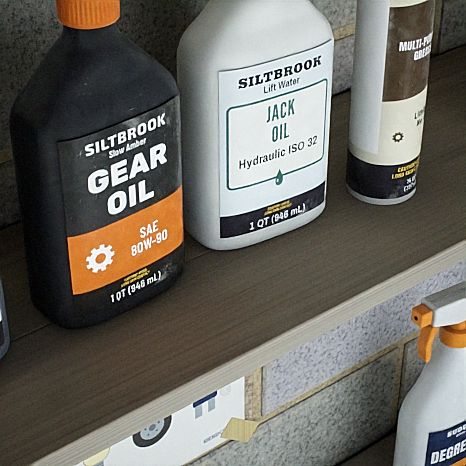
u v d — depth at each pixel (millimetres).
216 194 810
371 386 1299
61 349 757
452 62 1080
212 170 799
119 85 700
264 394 1180
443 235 858
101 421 704
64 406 715
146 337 767
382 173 873
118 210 734
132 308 791
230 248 839
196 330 772
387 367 1301
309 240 854
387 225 869
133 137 715
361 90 846
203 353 754
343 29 1007
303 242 852
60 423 703
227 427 1164
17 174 723
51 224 720
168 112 727
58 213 714
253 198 821
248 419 1183
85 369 742
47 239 728
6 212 868
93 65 685
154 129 724
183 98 790
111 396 722
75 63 684
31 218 731
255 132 790
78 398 720
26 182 716
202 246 848
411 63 823
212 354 753
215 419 1146
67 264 736
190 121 792
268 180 819
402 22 803
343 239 855
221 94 765
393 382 1324
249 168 804
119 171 720
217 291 806
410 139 862
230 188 808
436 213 881
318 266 828
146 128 719
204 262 833
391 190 882
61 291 749
